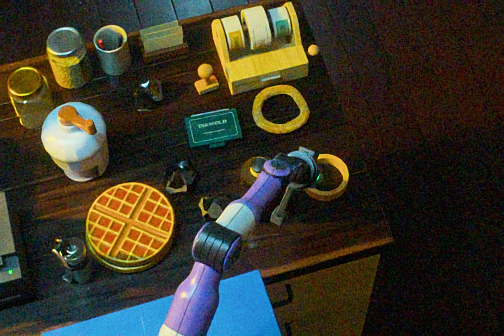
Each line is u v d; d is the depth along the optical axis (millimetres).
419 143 3066
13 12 3357
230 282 1828
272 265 1883
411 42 3254
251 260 1889
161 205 1907
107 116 2054
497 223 2926
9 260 1777
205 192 1963
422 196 2976
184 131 2032
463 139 3070
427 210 2953
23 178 1987
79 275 1838
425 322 2781
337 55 3234
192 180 1949
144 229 1887
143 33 2098
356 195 1952
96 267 1889
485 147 3054
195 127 2015
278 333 1777
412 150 3054
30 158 2010
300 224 1924
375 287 2837
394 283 2841
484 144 3059
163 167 1992
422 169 3021
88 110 1879
